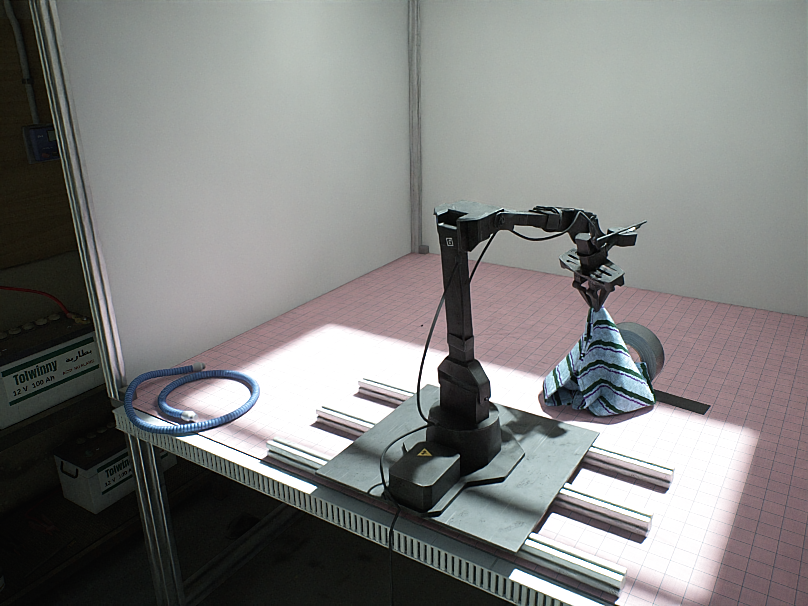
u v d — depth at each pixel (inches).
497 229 42.31
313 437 53.63
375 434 51.24
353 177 83.83
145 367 62.81
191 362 66.38
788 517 43.99
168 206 61.64
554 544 40.28
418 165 93.67
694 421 54.90
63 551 80.55
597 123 79.67
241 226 69.62
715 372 62.66
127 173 57.52
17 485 89.16
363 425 52.93
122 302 59.46
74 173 52.37
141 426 54.97
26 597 75.07
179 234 63.25
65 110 50.86
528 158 85.62
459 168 91.32
